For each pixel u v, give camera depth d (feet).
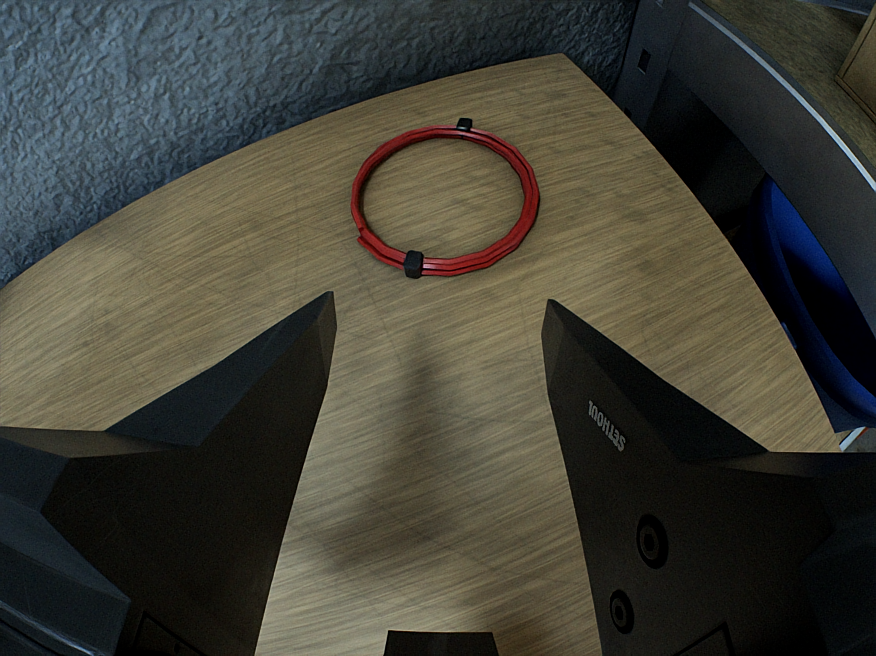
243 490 0.205
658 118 1.078
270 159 0.647
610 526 0.223
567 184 0.589
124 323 0.550
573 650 0.366
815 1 0.631
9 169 0.488
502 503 0.436
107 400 0.505
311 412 0.293
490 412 0.474
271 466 0.237
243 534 0.205
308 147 0.650
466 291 0.533
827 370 0.804
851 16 0.634
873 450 2.892
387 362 0.504
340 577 0.413
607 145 0.618
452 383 0.490
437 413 0.478
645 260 0.535
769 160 0.561
